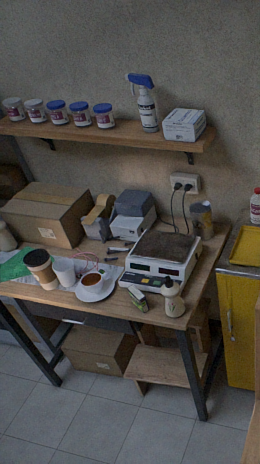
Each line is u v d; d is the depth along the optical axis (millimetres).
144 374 1884
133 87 1255
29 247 1590
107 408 2023
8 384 2108
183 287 1414
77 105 1333
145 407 2032
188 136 1279
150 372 1892
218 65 1220
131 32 1196
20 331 1733
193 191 1574
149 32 1186
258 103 1286
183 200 1515
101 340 2045
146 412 2012
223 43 1167
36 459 1831
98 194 1751
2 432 1919
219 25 1131
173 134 1285
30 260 1326
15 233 1587
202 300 1882
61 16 1200
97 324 1476
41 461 1826
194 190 1569
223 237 1643
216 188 1587
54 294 1411
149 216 1653
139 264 1423
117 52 1253
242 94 1274
